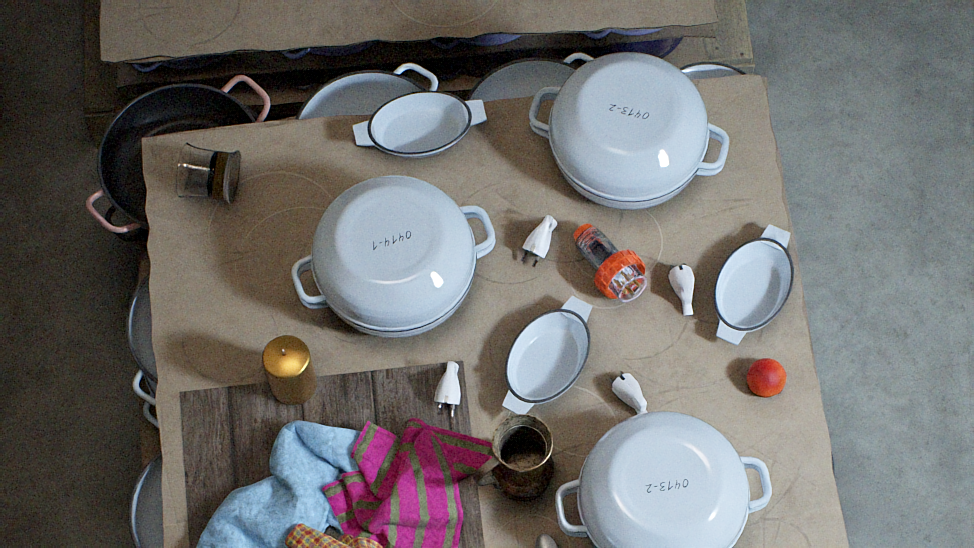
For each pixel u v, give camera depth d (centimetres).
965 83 363.4
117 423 341.6
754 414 287.2
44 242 352.9
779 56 365.1
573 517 282.1
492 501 282.9
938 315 348.2
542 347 290.2
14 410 342.4
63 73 364.2
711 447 270.3
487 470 270.2
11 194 356.1
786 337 291.1
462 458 283.8
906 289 349.8
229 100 307.6
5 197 355.9
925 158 358.3
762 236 292.4
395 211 281.8
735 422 286.8
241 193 298.7
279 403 287.6
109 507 336.7
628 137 285.6
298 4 326.7
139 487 286.0
